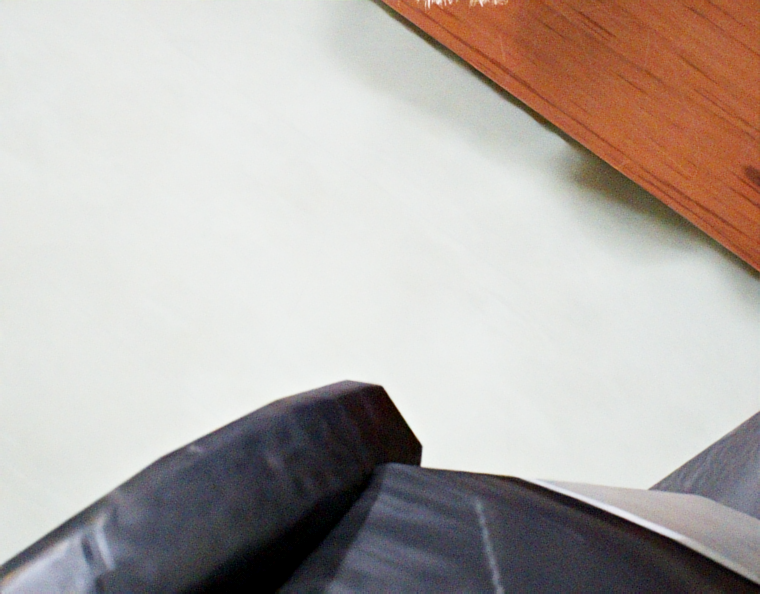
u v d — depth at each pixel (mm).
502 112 385
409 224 366
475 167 377
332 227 362
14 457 323
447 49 390
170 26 375
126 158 357
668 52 328
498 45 353
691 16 319
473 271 365
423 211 369
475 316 360
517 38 349
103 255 346
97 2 373
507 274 367
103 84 364
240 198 360
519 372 356
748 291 379
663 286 375
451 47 362
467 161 377
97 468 326
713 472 53
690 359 368
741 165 338
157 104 365
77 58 366
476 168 377
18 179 349
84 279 343
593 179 383
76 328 338
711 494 52
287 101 373
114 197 353
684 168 347
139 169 357
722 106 330
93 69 365
